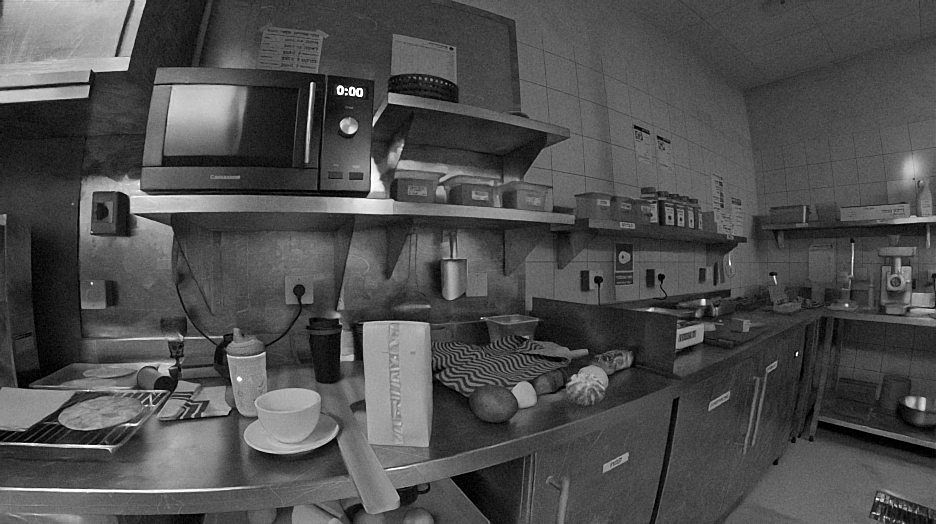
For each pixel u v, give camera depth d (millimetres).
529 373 781
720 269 2070
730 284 2241
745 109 2459
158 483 355
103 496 304
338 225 961
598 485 691
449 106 949
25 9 402
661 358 871
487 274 1360
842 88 1677
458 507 795
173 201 574
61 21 447
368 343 538
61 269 747
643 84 1777
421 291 1253
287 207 670
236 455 466
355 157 741
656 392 728
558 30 1506
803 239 2133
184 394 645
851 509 947
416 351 535
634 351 957
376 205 745
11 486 248
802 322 1349
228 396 626
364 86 741
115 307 835
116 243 833
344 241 885
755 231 2466
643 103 1769
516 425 618
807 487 1199
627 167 1695
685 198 1645
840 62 1642
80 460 350
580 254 1557
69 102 561
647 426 753
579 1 1575
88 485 305
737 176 2306
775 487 1284
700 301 1942
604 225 1258
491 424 627
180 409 579
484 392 630
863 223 1556
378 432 542
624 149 1687
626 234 1526
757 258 2490
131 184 846
